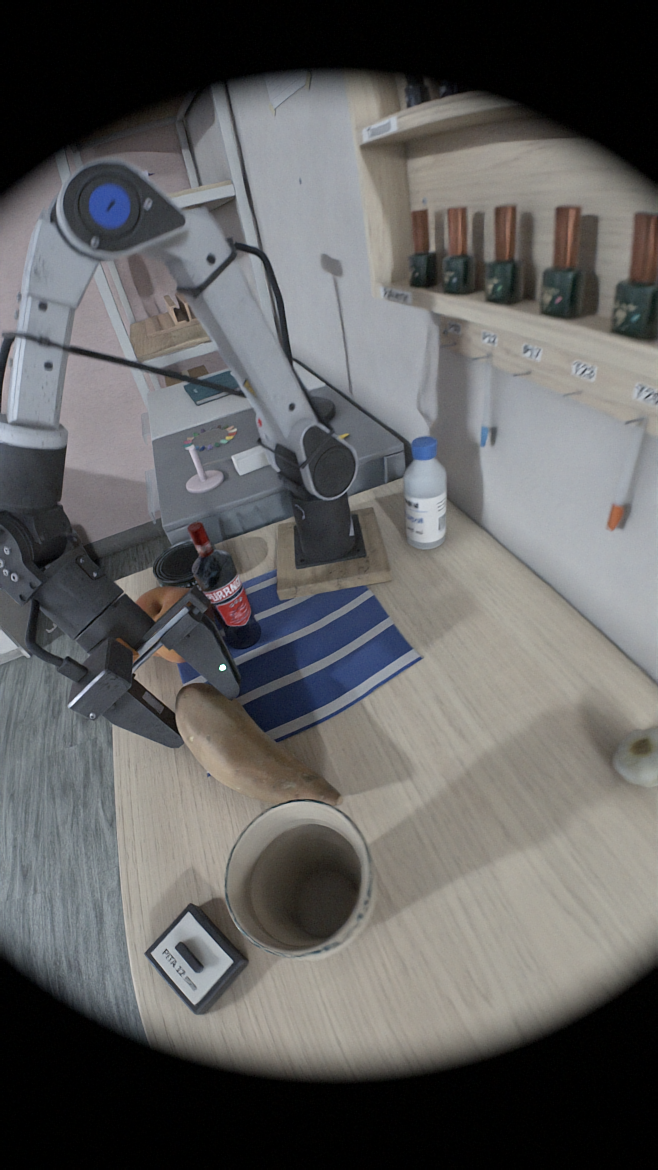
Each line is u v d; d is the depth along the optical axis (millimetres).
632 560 358
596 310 288
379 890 295
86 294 1531
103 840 1154
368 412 799
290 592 519
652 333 232
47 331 270
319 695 423
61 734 1441
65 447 322
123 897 311
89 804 1240
